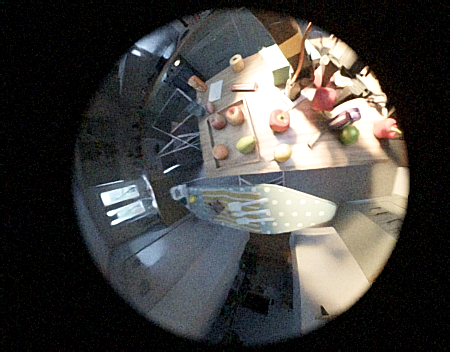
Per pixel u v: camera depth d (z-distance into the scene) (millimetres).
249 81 273
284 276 1107
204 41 375
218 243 1188
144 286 344
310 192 1011
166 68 526
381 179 451
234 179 1474
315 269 511
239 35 365
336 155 218
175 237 1295
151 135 1373
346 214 676
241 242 1264
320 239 834
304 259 672
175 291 424
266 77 241
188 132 1106
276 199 386
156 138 1493
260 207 431
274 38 55
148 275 489
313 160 262
